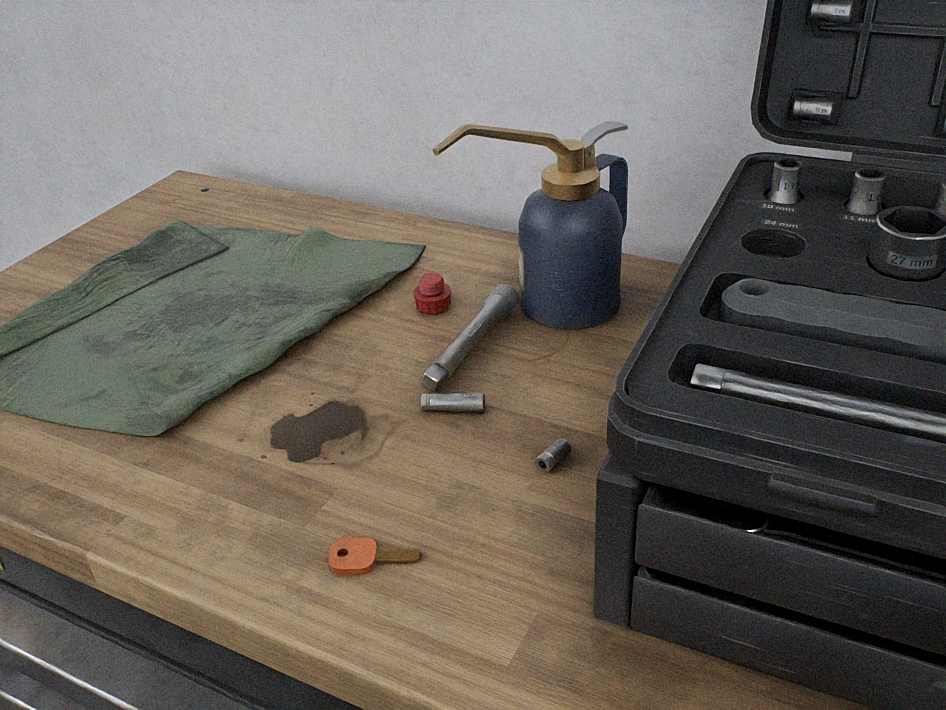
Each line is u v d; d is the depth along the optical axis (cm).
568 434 62.4
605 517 45.0
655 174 81.9
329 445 63.0
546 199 69.4
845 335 44.8
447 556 54.2
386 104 91.3
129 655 63.3
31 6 107.0
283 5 90.6
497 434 62.9
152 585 54.0
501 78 83.9
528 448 61.5
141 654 63.1
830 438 38.7
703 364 43.8
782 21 61.9
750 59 72.8
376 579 53.0
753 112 61.9
